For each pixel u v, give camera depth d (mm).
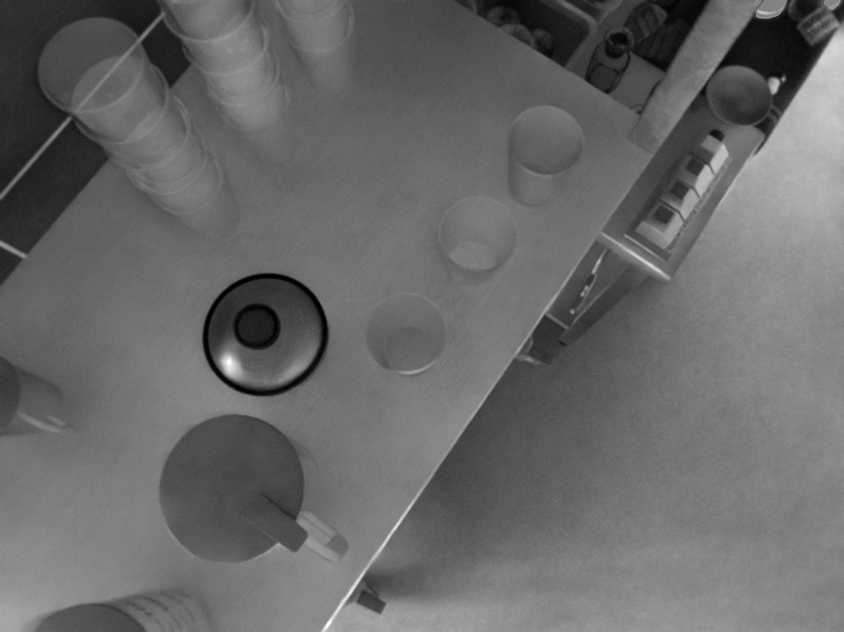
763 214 2162
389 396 681
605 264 1918
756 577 1929
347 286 705
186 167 733
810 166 2197
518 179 730
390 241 715
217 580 644
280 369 605
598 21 1258
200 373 686
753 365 2059
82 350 691
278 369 604
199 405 679
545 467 1995
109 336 694
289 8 774
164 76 876
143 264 710
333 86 753
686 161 1167
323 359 636
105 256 712
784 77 1233
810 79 2264
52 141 776
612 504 1973
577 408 2032
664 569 1934
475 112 746
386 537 652
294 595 641
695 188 1160
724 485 1984
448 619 1907
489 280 706
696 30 550
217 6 883
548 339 2076
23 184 776
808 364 2059
